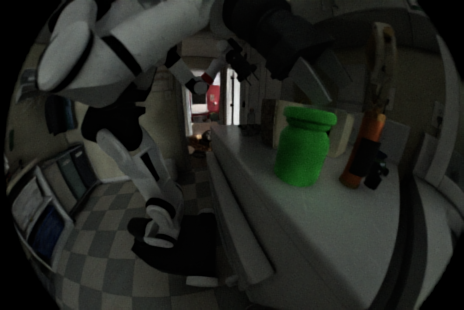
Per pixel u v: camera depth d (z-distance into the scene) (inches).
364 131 4.24
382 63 2.01
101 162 42.80
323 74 23.27
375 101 3.43
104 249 17.62
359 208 3.83
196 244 24.10
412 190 4.24
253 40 4.79
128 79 3.43
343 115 7.71
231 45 17.76
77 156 28.00
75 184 24.65
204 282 15.88
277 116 9.38
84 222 21.13
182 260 20.18
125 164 10.89
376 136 3.71
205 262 19.66
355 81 14.90
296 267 3.58
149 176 12.96
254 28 3.96
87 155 35.24
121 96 4.23
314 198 4.87
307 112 4.22
